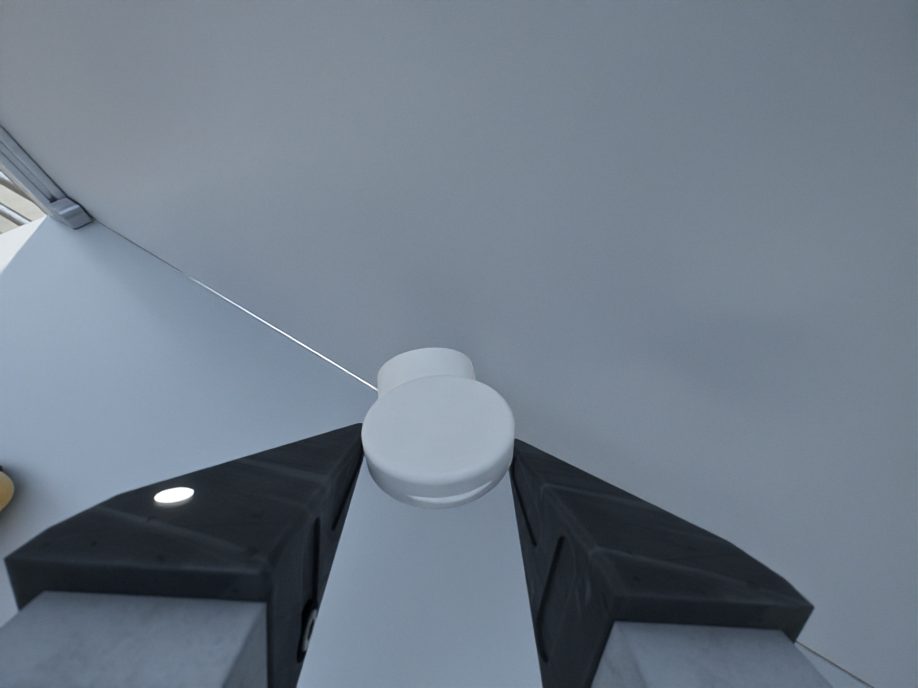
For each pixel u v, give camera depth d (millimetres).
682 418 113
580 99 65
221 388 239
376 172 104
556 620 55
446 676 169
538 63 65
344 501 72
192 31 101
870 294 64
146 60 120
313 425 232
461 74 73
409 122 87
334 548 66
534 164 78
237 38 95
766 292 73
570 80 64
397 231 118
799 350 78
